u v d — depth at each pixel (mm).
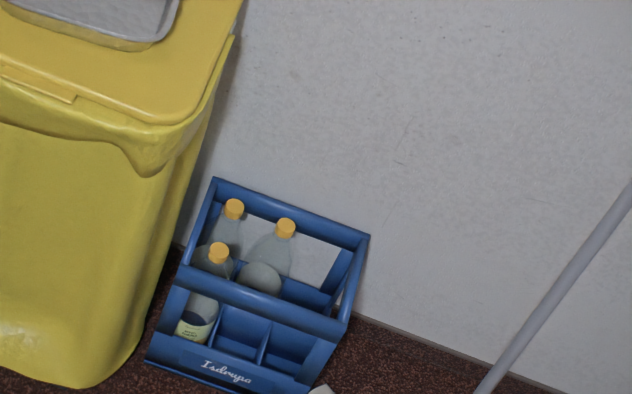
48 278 1809
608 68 1620
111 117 1449
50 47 1459
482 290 2038
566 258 1926
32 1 1492
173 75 1489
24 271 1801
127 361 2051
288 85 1788
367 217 1969
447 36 1646
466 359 2186
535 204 1851
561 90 1668
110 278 1727
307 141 1868
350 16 1660
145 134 1452
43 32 1469
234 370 2010
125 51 1484
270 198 1955
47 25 1462
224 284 1835
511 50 1637
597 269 1928
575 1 1552
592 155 1746
